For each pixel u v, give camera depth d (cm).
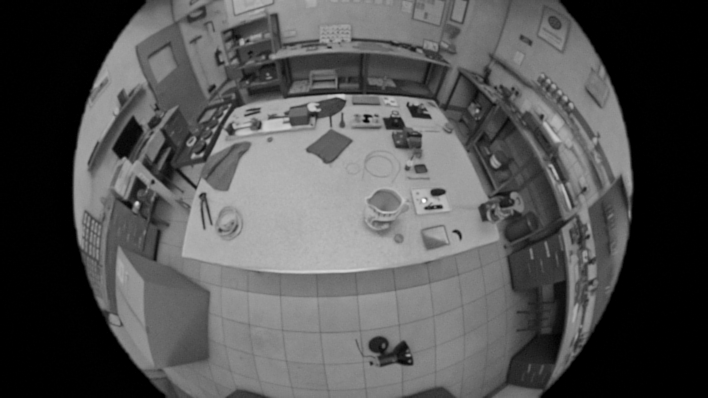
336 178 73.1
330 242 59.7
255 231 59.7
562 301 51.5
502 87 137.1
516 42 91.9
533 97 107.0
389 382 75.5
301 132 86.7
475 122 202.8
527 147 137.1
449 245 59.9
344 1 137.9
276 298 111.0
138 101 74.5
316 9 145.7
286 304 109.5
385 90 231.5
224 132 87.8
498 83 158.9
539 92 94.7
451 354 85.0
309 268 54.6
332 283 121.0
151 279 46.7
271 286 115.5
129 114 64.4
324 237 60.5
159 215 130.5
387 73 249.9
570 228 60.0
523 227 116.5
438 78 227.5
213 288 105.6
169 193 57.3
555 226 95.1
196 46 149.2
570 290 33.8
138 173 34.8
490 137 204.5
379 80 249.1
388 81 249.4
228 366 66.3
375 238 61.0
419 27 171.6
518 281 100.2
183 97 164.9
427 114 99.2
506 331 85.4
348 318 107.4
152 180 41.2
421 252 58.6
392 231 62.5
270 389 62.3
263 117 93.8
